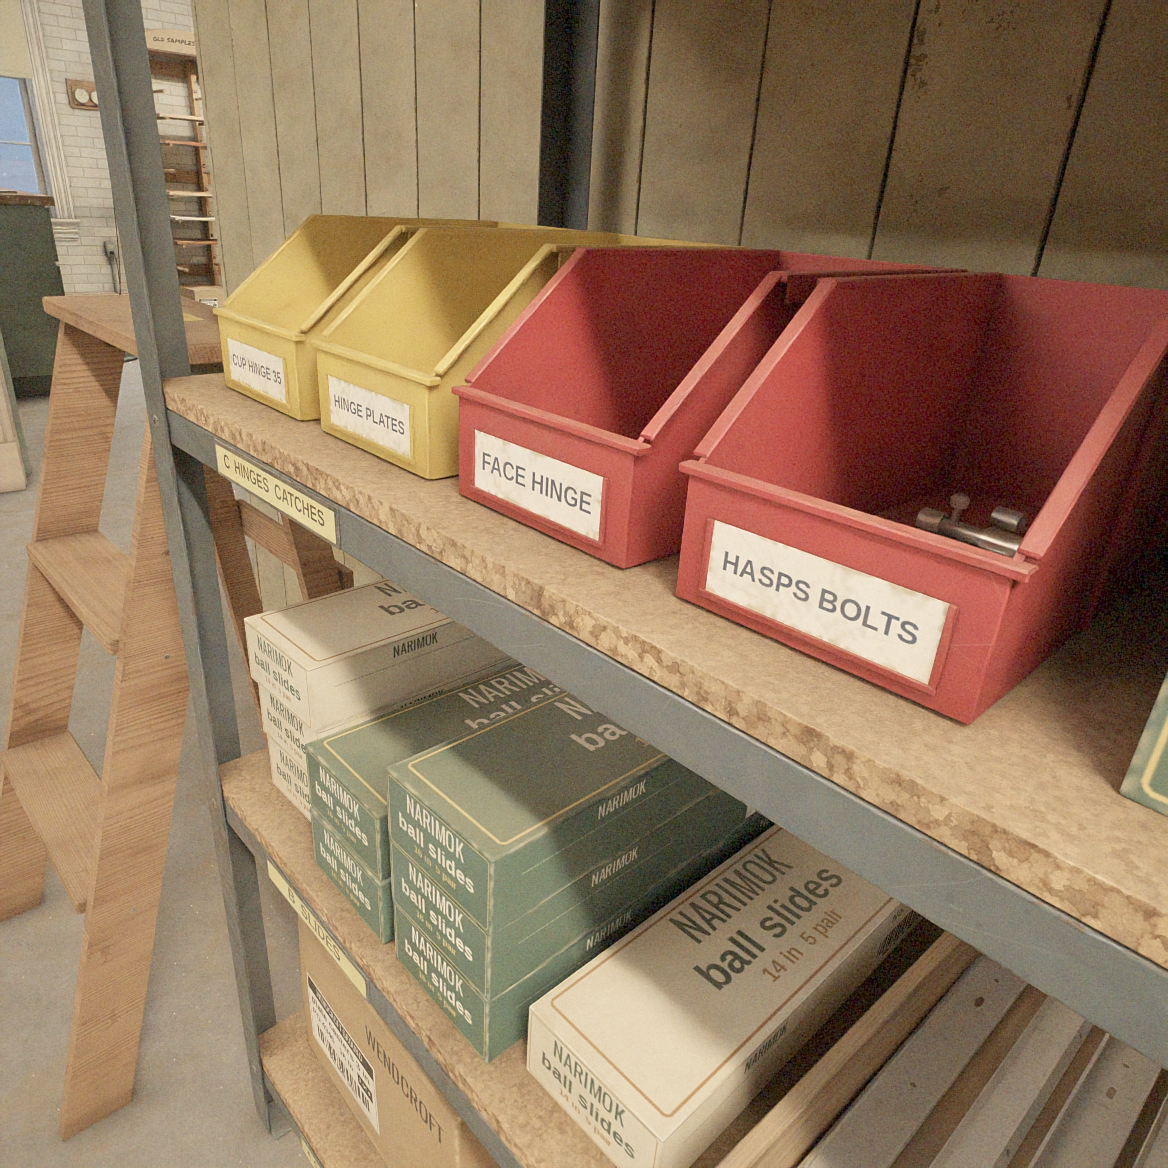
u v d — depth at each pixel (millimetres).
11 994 1191
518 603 385
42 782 1144
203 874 1413
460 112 1041
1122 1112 560
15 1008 1172
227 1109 1062
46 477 1100
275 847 749
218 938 1297
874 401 423
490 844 509
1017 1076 575
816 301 360
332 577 1066
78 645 1214
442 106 1063
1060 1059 582
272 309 670
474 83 1010
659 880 652
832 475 418
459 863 527
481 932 531
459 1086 575
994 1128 539
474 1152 745
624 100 857
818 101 713
